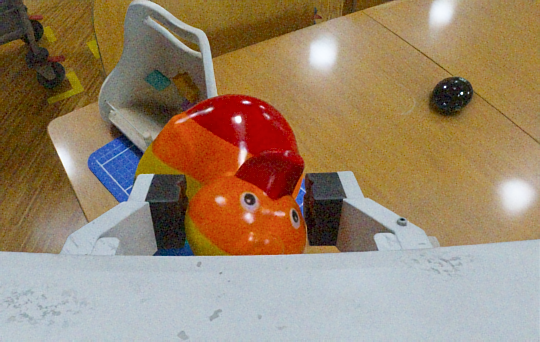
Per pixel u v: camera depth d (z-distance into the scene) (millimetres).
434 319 63
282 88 578
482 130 560
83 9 2026
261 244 103
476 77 646
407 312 65
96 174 452
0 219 1200
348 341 61
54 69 1556
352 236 111
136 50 428
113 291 69
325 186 116
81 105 1559
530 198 485
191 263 76
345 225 113
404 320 64
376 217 102
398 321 64
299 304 67
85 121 508
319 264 76
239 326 63
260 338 61
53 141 482
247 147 133
